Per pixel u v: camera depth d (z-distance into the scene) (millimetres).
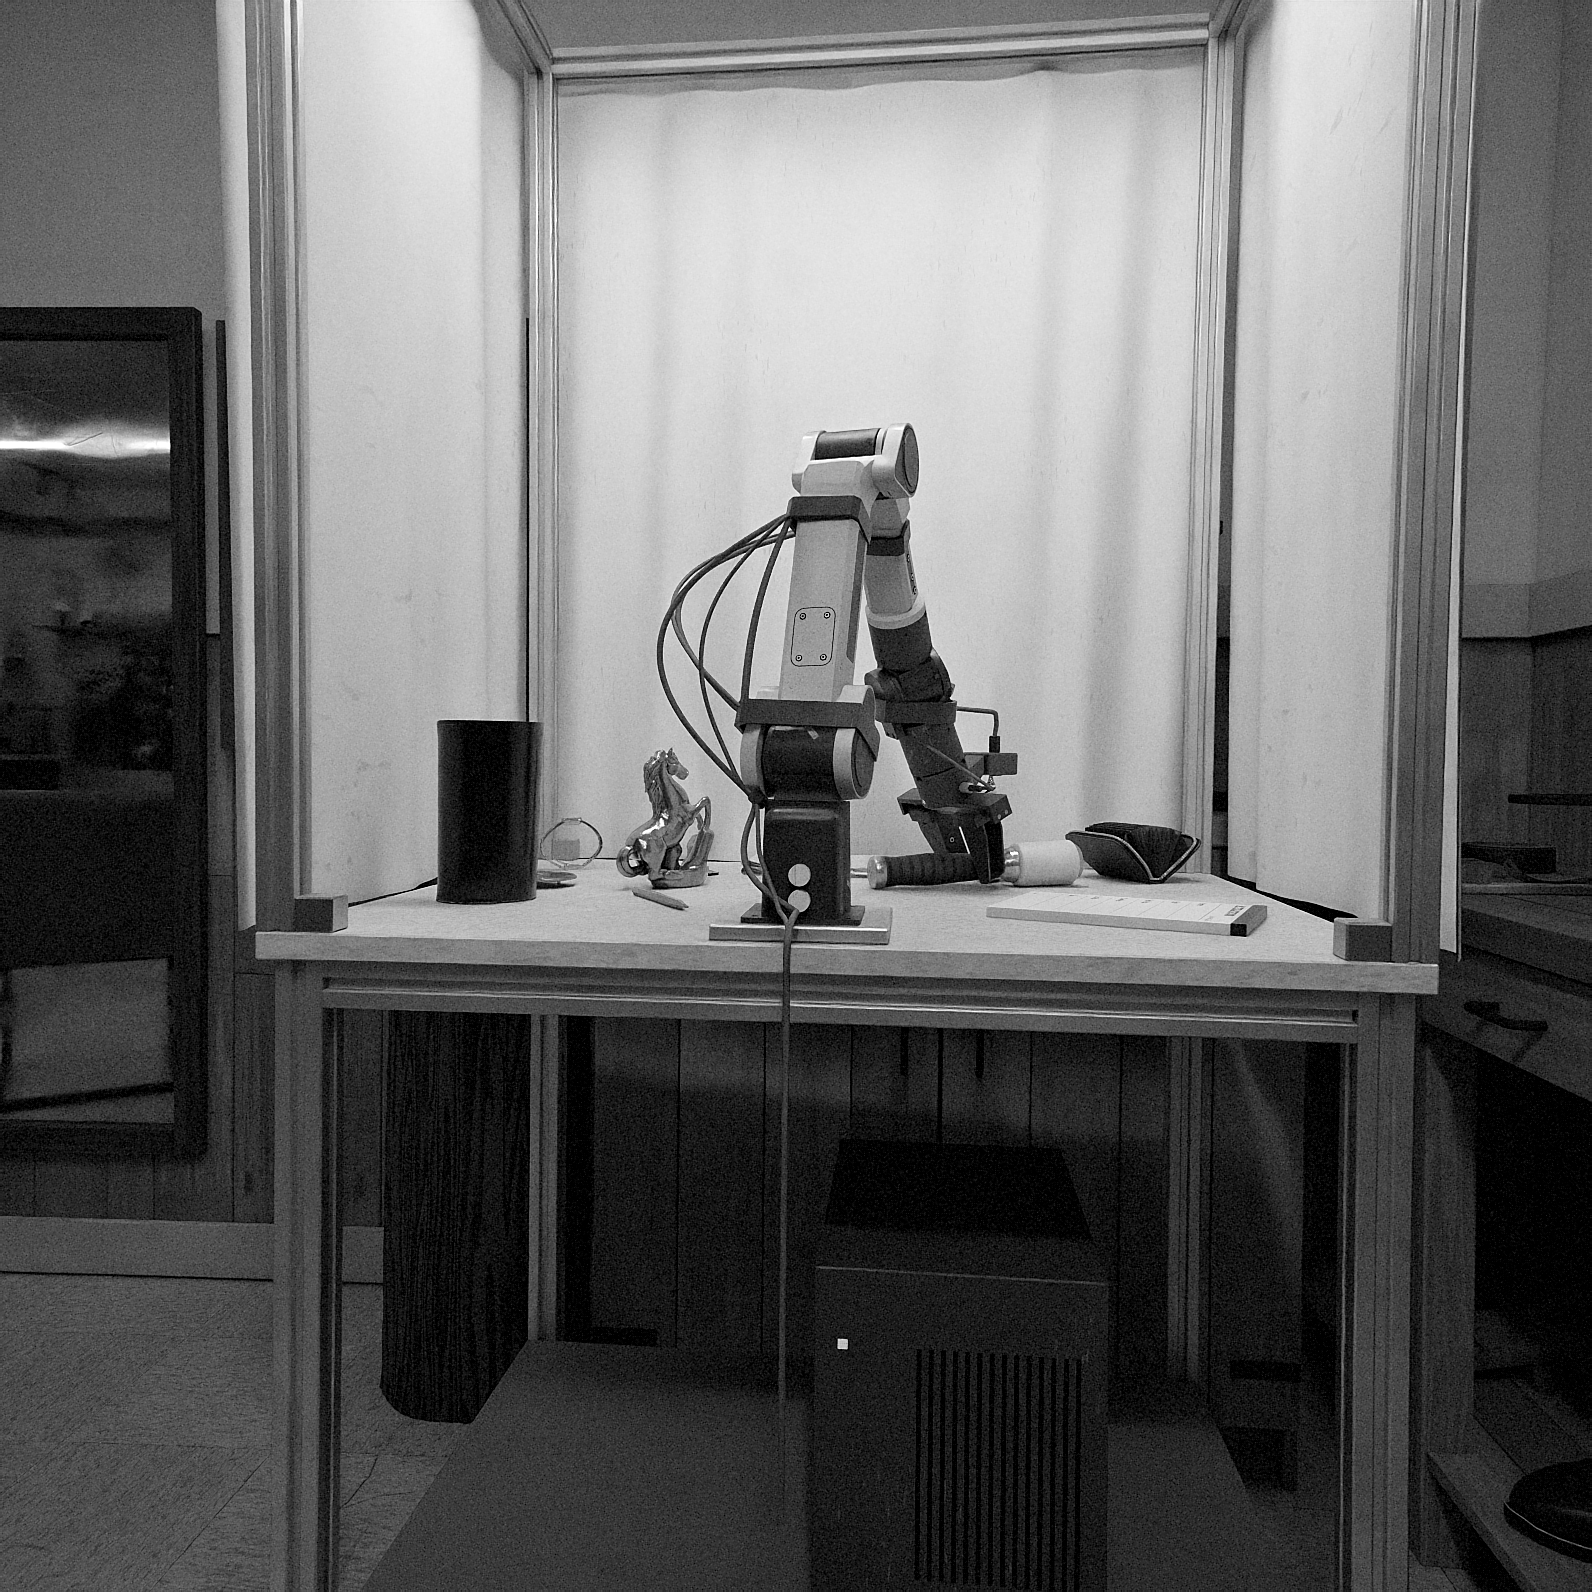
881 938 880
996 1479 1010
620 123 1556
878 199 1528
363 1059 2236
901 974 867
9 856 2241
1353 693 1093
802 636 955
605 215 1559
